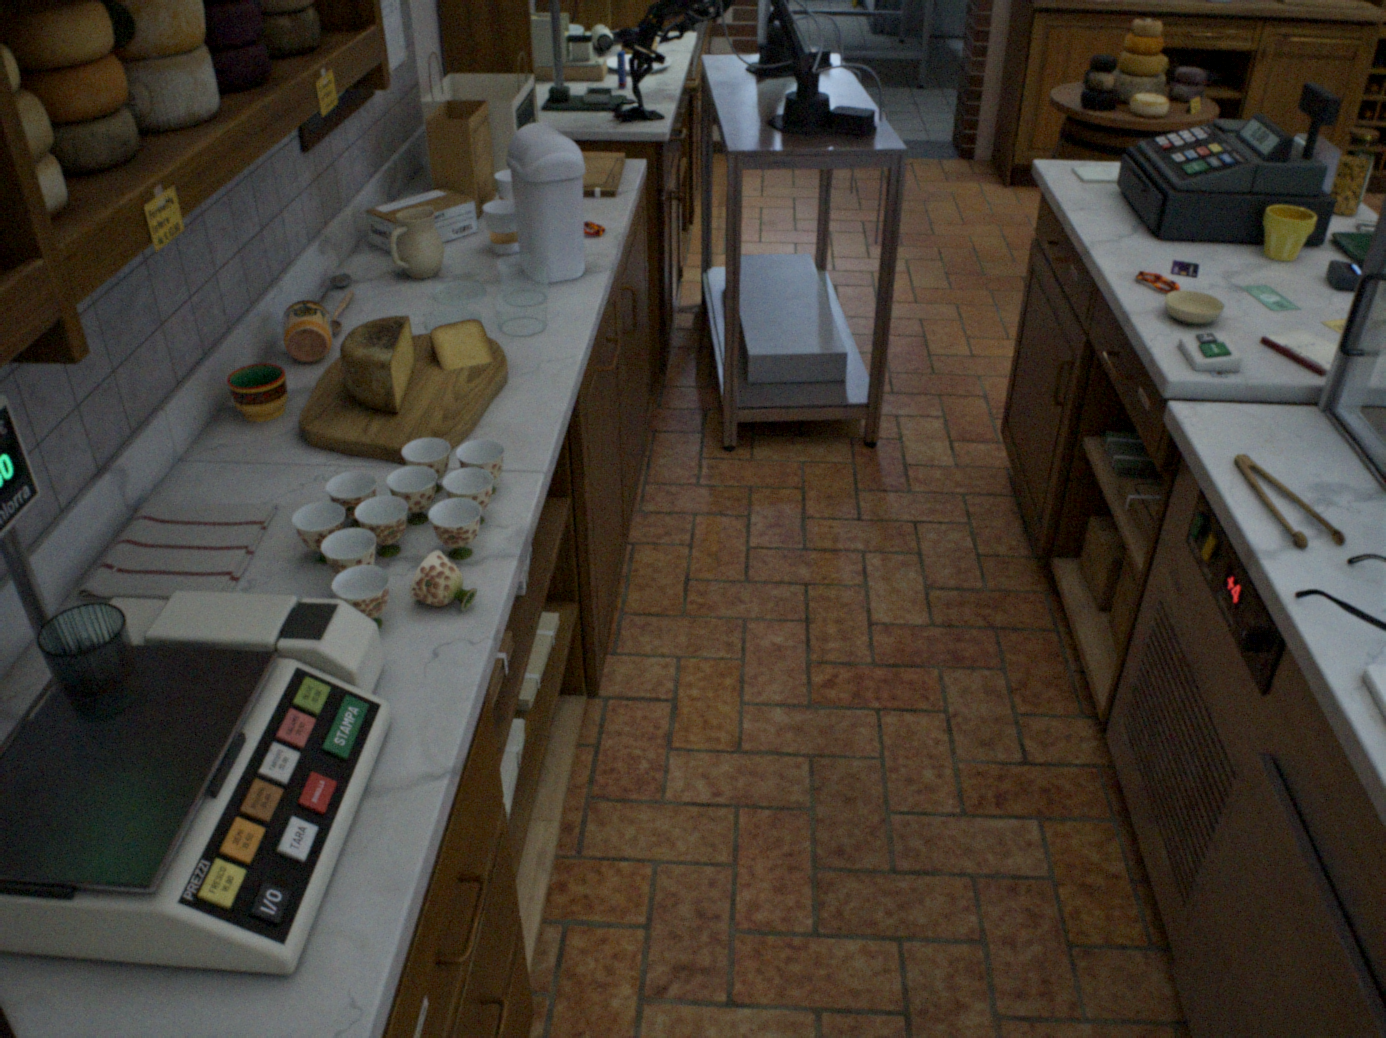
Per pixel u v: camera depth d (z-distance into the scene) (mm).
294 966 1027
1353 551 1608
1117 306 2275
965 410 3810
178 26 1392
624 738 2560
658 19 3306
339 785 1174
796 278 4080
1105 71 4239
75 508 1513
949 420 3754
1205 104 4129
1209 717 1869
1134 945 2112
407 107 2911
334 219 2430
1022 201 5559
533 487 1724
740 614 2923
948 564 3100
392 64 2768
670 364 4083
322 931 1078
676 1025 1982
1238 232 2507
